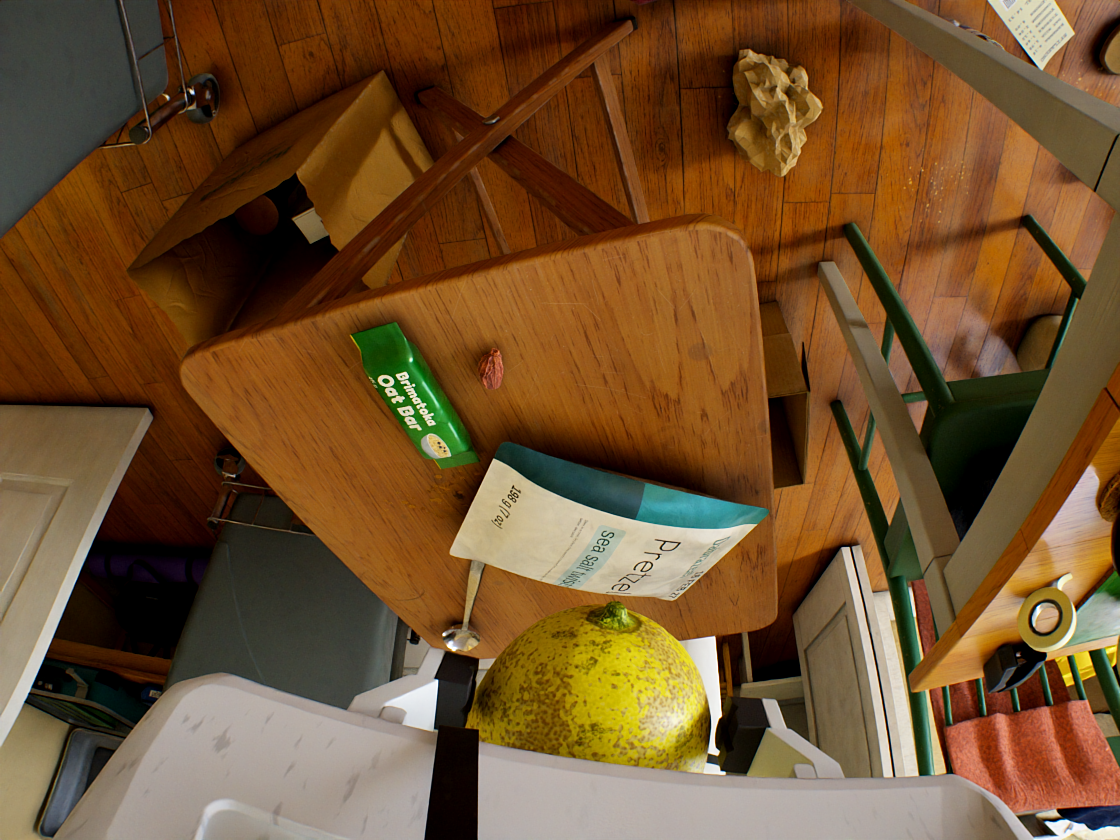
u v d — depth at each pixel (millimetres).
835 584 1727
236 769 102
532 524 437
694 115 902
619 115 818
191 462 1560
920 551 692
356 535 532
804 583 1899
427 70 862
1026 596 454
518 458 409
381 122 839
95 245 1067
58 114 525
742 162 953
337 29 808
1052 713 766
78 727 1809
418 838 98
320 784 105
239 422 434
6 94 452
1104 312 336
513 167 568
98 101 588
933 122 859
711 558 490
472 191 1011
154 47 670
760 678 2419
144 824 82
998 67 404
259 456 461
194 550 1906
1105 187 310
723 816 112
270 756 109
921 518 693
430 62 852
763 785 122
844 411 1296
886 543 1017
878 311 1146
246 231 936
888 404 823
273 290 876
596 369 388
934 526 680
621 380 394
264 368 395
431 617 641
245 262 929
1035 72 384
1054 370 410
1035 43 726
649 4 780
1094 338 351
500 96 892
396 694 150
